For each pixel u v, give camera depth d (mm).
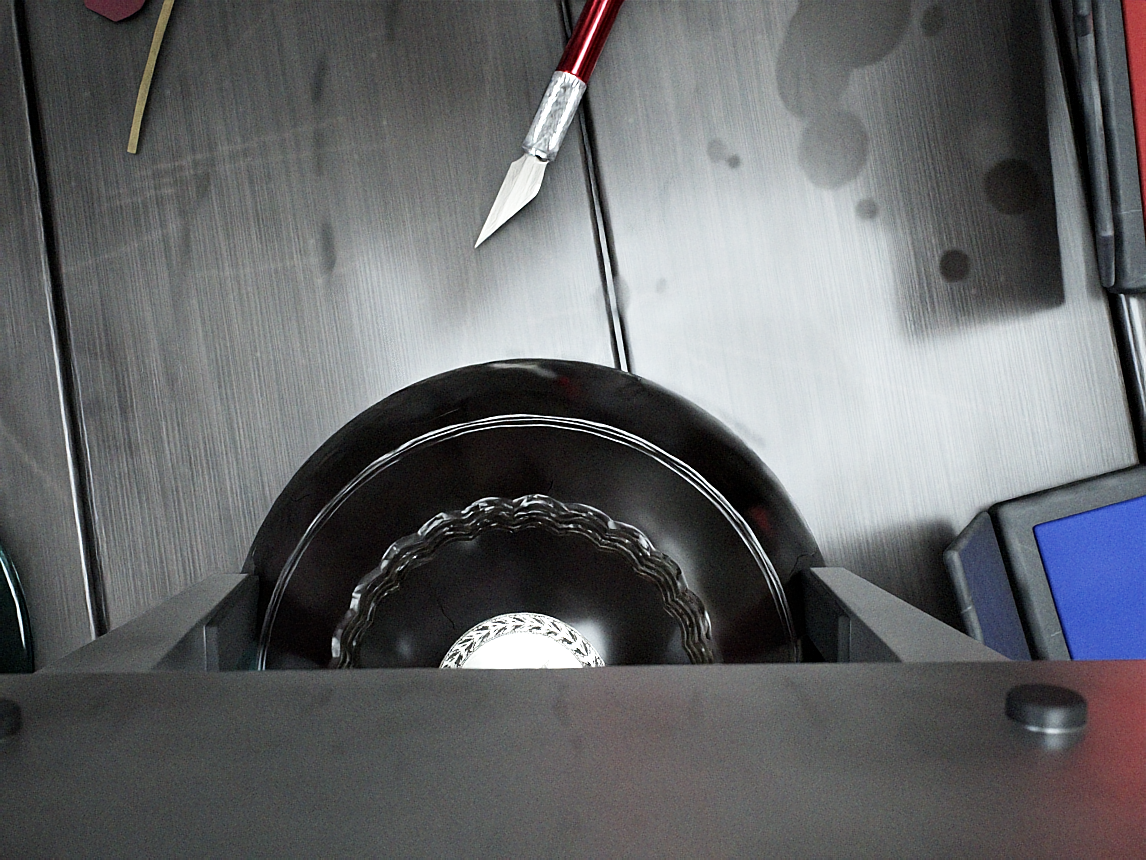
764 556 234
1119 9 330
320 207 342
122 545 336
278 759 93
